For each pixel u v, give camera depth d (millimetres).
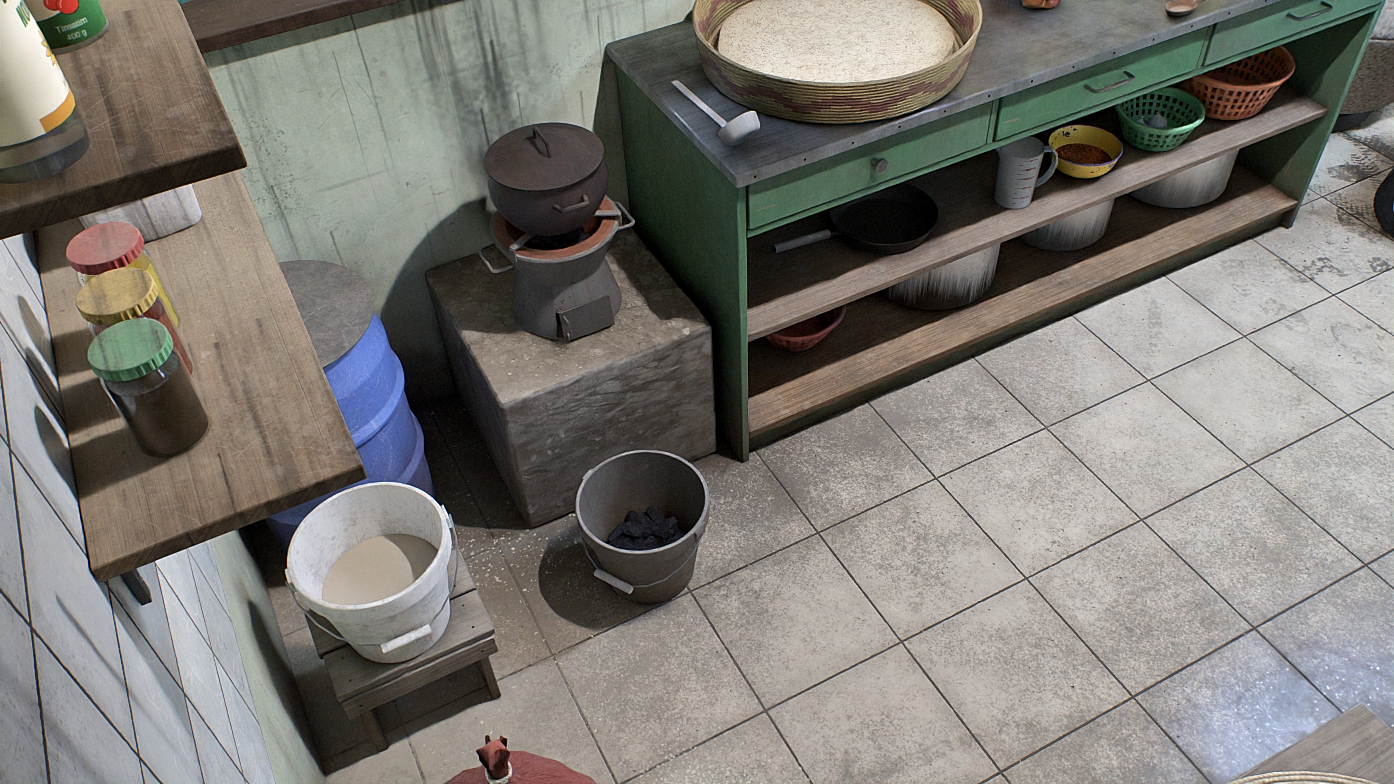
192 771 1127
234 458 1130
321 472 1111
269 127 2269
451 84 2396
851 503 2645
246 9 2125
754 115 2147
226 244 1380
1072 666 2321
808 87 2164
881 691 2300
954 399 2866
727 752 2222
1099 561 2500
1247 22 2582
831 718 2263
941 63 2186
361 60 2271
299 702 2291
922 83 2194
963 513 2610
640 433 2591
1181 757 2174
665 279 2593
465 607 2190
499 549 2596
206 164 851
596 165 2233
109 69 942
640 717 2283
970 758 2191
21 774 692
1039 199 2796
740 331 2438
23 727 726
